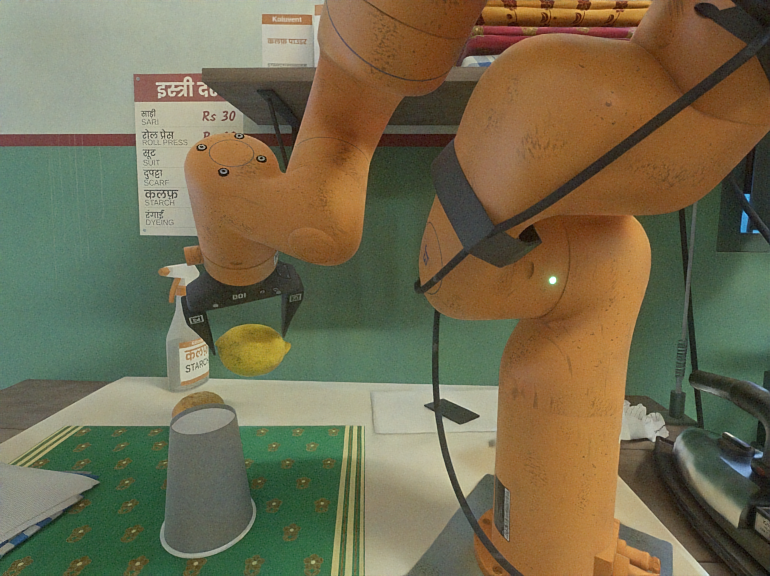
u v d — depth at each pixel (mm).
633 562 314
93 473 479
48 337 855
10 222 832
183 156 800
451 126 779
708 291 790
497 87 201
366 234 806
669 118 169
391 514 418
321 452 532
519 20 553
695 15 176
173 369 709
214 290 423
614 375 287
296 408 662
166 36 783
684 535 430
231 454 377
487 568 328
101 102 800
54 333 853
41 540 375
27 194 825
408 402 685
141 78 788
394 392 726
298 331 831
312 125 363
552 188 195
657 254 787
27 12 788
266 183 307
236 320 834
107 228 825
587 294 280
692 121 188
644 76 185
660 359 808
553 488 296
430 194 793
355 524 403
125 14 781
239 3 771
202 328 474
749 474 414
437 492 454
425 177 790
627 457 580
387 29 202
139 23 782
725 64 159
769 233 455
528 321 339
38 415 686
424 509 427
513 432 316
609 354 283
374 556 364
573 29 548
